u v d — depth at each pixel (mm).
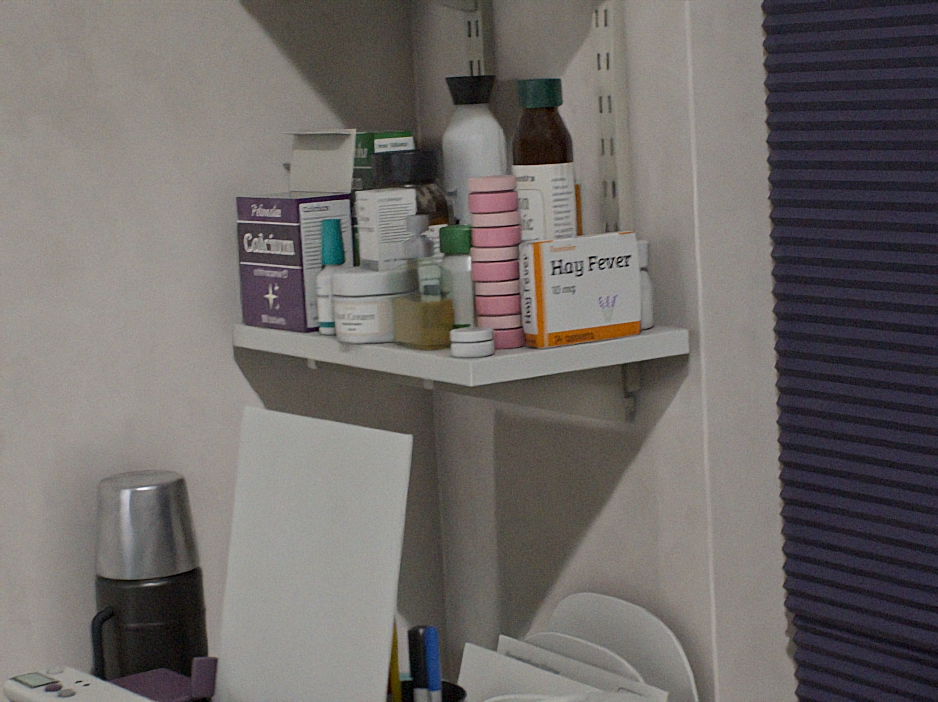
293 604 1506
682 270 1578
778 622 1632
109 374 1722
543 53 1692
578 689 1602
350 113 1823
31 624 1703
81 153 1694
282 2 1779
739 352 1589
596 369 1620
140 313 1732
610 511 1690
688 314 1578
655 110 1582
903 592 1474
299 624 1498
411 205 1579
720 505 1591
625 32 1601
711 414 1579
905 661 1494
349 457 1465
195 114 1745
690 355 1582
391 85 1843
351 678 1443
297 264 1662
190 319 1757
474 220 1500
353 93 1823
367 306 1569
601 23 1605
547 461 1756
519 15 1714
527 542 1795
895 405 1458
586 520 1719
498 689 1685
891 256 1445
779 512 1623
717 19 1553
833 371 1505
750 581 1613
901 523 1466
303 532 1503
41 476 1697
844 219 1476
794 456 1552
